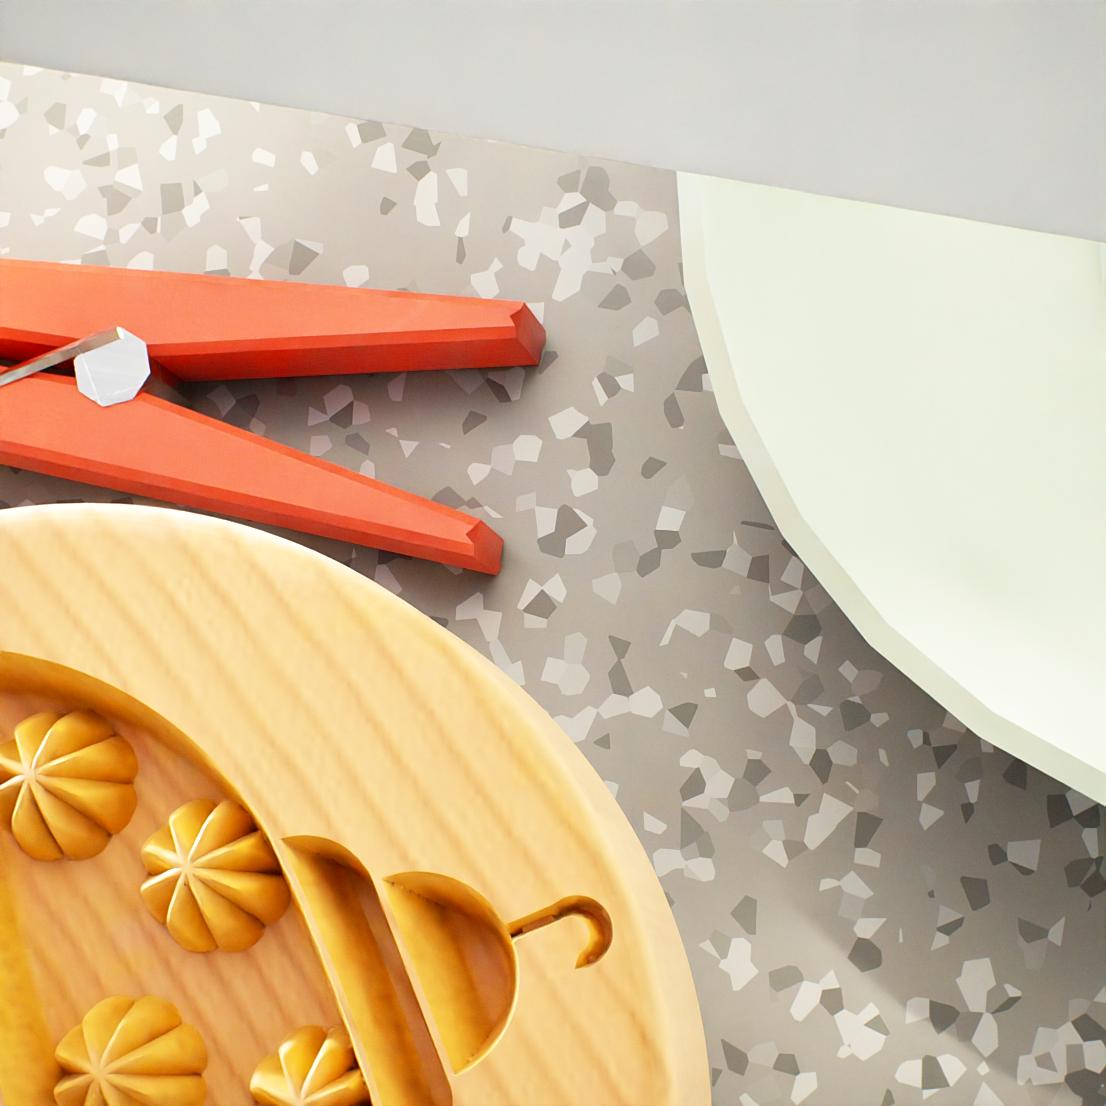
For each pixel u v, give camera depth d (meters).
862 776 0.222
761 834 0.223
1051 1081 0.215
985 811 0.220
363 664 0.174
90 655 0.177
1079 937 0.217
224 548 0.177
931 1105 0.216
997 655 0.193
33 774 0.177
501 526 0.231
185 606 0.177
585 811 0.170
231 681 0.175
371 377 0.236
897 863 0.220
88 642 0.177
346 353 0.229
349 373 0.235
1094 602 0.205
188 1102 0.176
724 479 0.228
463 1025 0.172
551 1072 0.167
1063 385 0.214
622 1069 0.166
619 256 0.234
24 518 0.180
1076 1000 0.216
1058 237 0.218
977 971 0.218
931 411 0.210
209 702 0.175
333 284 0.238
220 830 0.176
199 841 0.174
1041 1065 0.215
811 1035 0.219
